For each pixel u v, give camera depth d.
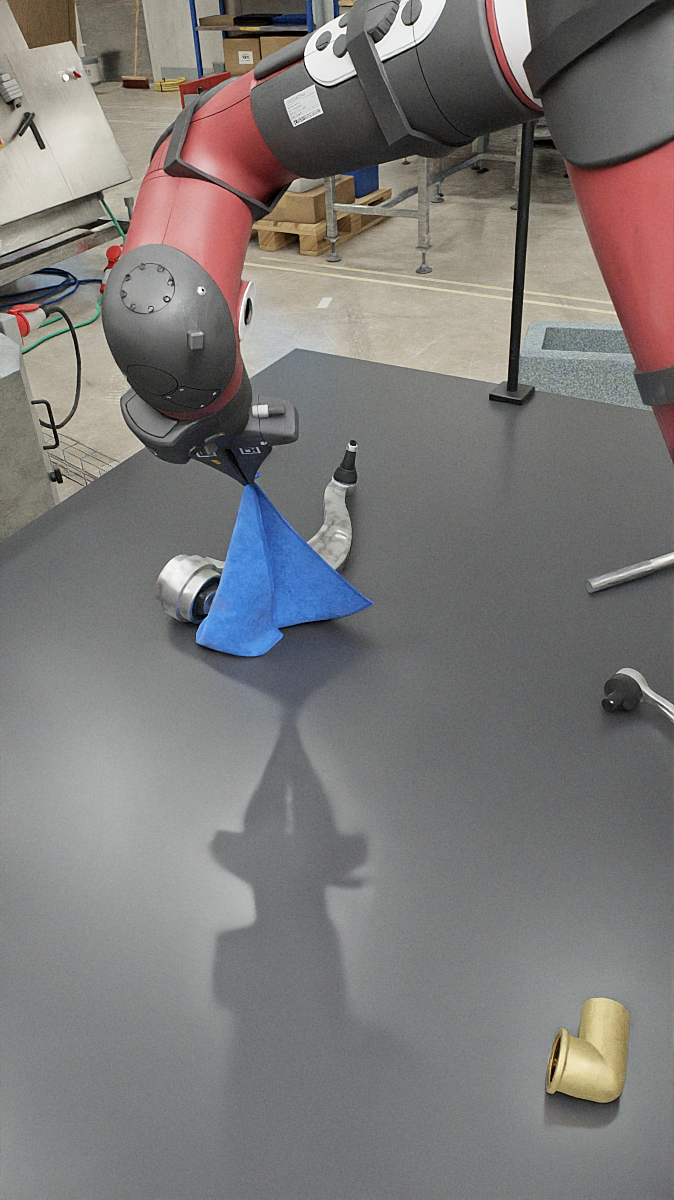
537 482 1.376
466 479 1.394
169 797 0.924
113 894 0.835
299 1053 0.711
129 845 0.878
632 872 0.825
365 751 0.959
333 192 4.452
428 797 0.906
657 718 0.975
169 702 1.035
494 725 0.979
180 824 0.895
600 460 1.419
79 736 0.999
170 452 0.763
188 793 0.926
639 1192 0.623
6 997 0.761
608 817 0.875
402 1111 0.673
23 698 1.053
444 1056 0.703
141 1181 0.645
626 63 0.320
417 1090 0.684
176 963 0.777
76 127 4.121
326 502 1.306
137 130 7.742
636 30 0.314
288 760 0.955
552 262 4.436
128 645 1.120
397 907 0.809
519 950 0.770
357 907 0.811
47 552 1.294
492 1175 0.636
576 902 0.803
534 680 1.032
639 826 0.865
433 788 0.915
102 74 10.116
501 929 0.786
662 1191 0.623
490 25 0.497
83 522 1.354
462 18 0.502
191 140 0.654
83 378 3.616
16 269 3.991
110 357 3.774
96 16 9.777
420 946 0.778
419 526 1.297
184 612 1.109
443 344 3.697
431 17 0.514
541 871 0.831
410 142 0.563
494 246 4.685
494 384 1.658
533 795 0.901
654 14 0.309
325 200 4.478
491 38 0.499
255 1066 0.704
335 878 0.836
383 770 0.937
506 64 0.504
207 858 0.862
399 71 0.537
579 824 0.870
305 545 1.049
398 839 0.867
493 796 0.903
